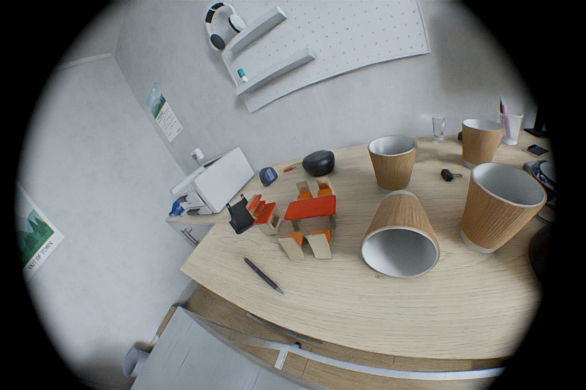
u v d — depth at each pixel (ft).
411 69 1.071
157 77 2.142
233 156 2.465
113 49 1.627
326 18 0.980
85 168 1.910
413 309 0.457
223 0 0.987
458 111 1.075
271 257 1.036
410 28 0.743
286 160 2.661
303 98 1.826
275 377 0.379
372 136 1.826
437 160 1.036
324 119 1.933
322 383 1.541
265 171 1.919
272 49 1.400
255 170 3.103
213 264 1.211
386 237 0.755
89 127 1.854
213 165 2.127
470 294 0.355
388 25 0.818
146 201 3.265
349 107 1.692
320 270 0.814
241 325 2.837
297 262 0.920
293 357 2.025
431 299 0.443
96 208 2.162
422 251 0.550
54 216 1.321
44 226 1.113
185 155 3.631
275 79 1.683
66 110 1.286
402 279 0.575
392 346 0.393
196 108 2.480
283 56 1.435
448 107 1.118
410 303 0.481
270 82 1.731
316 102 1.806
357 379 1.417
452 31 0.568
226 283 0.993
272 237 1.195
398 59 1.063
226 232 1.533
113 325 1.991
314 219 1.163
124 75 2.238
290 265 0.923
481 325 0.253
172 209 3.699
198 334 0.606
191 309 3.600
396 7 0.649
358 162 1.563
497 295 0.274
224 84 1.994
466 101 0.951
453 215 0.643
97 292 1.908
